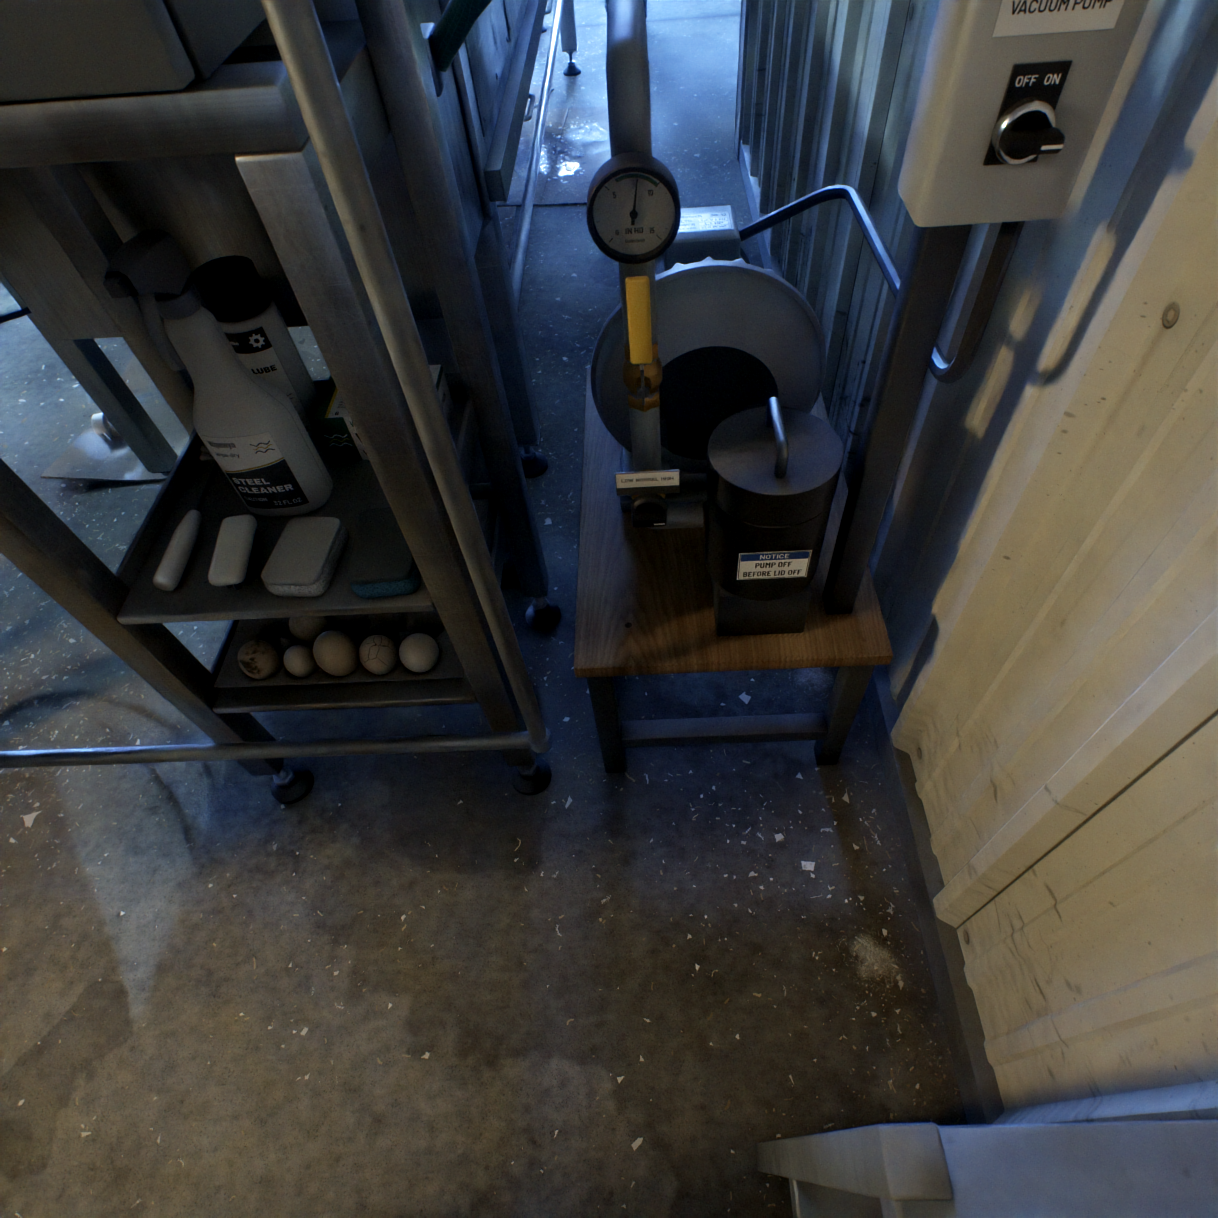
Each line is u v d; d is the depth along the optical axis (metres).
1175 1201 0.274
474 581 0.616
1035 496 0.615
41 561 0.641
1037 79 0.378
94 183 0.730
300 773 1.069
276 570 0.702
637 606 0.864
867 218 0.759
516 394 1.302
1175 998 0.481
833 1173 0.381
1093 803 0.562
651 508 0.656
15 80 0.350
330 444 0.815
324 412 0.793
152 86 0.353
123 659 0.767
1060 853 0.621
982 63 0.372
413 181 0.671
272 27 0.315
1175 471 0.465
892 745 1.001
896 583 1.016
